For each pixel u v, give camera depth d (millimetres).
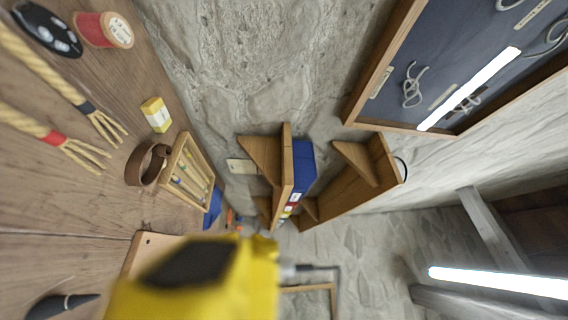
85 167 165
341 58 325
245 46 298
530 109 440
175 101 375
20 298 109
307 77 369
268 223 1737
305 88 397
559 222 1922
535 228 2109
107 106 196
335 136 575
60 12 130
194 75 345
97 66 175
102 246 191
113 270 205
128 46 179
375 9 241
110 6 179
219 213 781
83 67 159
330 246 1801
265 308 65
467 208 1261
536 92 377
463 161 806
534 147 687
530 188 1713
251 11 245
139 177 237
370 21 258
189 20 247
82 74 159
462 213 2281
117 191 219
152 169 291
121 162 227
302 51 313
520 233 2235
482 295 1593
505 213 2464
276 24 266
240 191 1069
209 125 501
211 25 259
